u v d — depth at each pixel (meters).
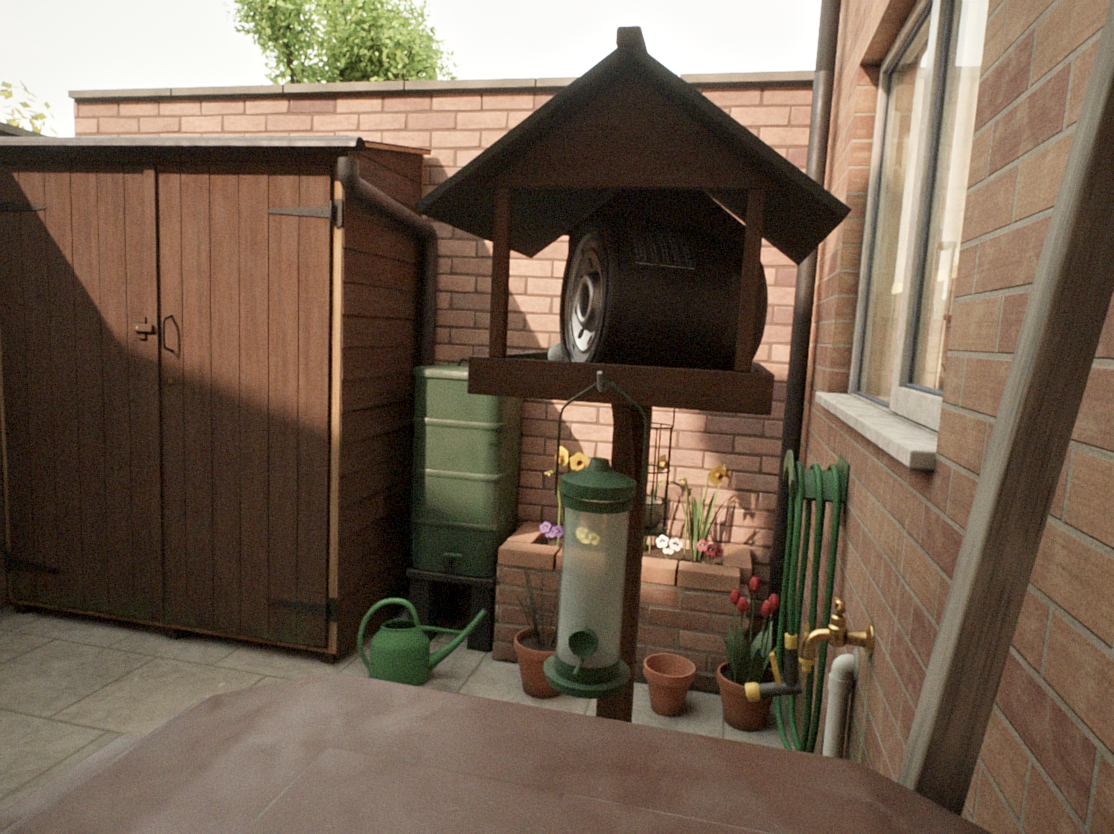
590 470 0.679
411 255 3.038
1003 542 0.435
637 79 0.693
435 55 9.873
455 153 3.084
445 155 3.092
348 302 2.567
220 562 2.748
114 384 2.766
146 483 2.783
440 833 0.359
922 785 0.461
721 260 0.794
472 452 2.795
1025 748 0.707
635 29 0.655
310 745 0.434
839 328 2.209
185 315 2.663
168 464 2.751
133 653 2.730
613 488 0.655
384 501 2.969
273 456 2.646
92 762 0.481
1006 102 0.896
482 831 0.362
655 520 1.152
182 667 2.639
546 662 0.720
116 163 2.676
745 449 2.947
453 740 0.447
